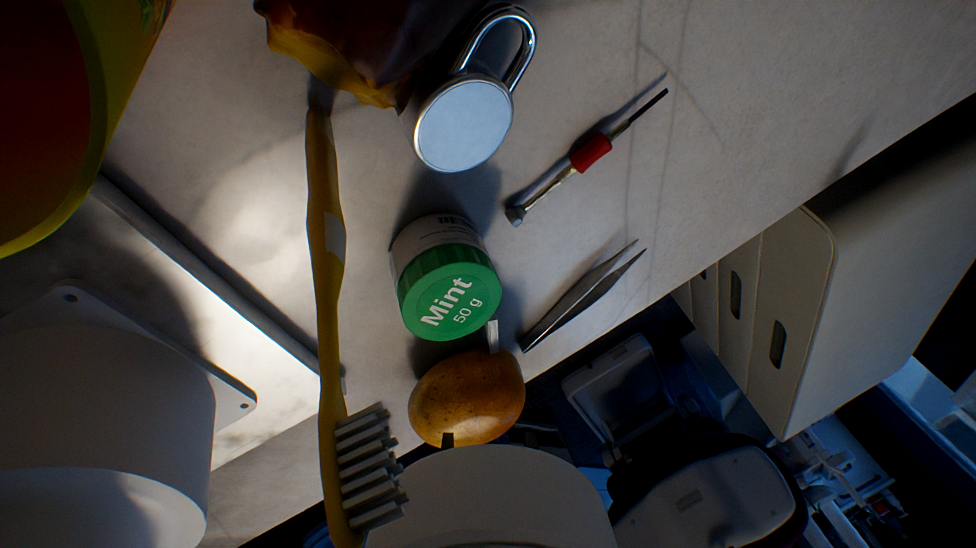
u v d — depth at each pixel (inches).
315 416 13.36
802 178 13.61
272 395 11.36
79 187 2.95
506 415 11.71
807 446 67.69
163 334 9.17
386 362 12.82
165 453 7.86
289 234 9.44
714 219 13.44
